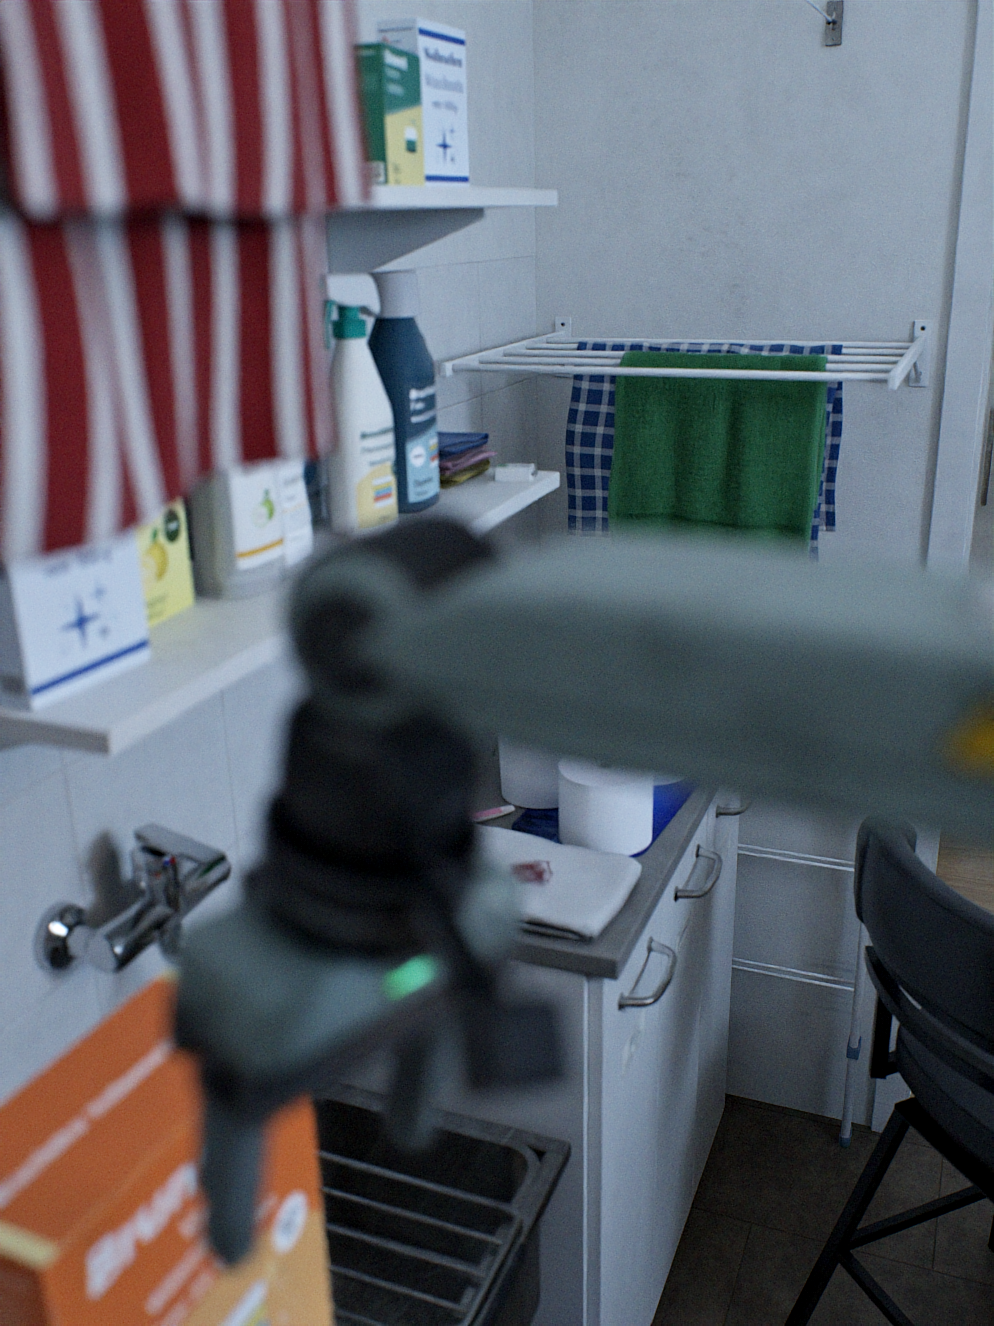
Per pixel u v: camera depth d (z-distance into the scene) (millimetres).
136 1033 668
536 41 1963
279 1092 359
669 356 1650
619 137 1962
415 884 350
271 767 1456
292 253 517
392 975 375
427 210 1388
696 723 274
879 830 262
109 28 381
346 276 1180
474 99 1784
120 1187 560
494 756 1849
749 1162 2286
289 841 368
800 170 1878
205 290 484
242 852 1416
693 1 1859
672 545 323
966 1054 1487
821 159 1862
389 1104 469
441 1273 1484
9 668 815
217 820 1361
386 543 322
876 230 1865
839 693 256
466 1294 1217
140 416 454
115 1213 559
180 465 475
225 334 501
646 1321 1819
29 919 1097
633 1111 1583
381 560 319
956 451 1910
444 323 1770
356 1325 1416
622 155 1969
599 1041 1401
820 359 1578
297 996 348
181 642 947
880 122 1816
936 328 1877
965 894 3160
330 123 506
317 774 348
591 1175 1469
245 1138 378
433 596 316
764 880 2285
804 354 1592
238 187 446
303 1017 351
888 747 254
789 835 2237
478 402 1915
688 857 1738
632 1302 1709
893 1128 1738
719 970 2087
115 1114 607
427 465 1349
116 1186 561
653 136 1942
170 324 462
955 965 1435
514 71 1909
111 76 384
